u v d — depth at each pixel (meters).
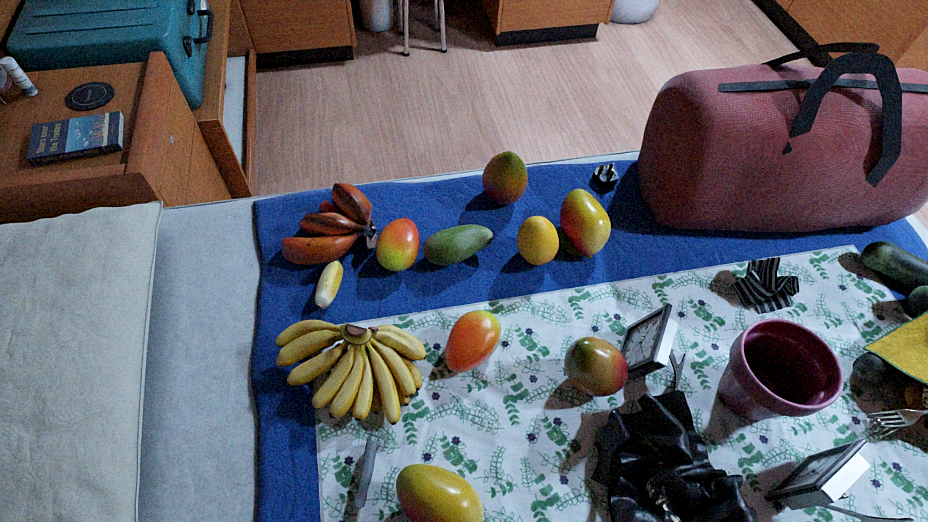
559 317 0.907
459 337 0.814
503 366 0.853
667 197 0.958
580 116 2.151
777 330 0.786
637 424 0.781
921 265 0.925
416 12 2.554
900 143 0.855
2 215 1.060
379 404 0.794
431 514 0.653
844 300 0.941
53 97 1.189
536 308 0.916
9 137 1.113
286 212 1.025
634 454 0.750
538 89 2.243
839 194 0.915
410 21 2.509
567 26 2.394
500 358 0.861
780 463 0.777
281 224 1.008
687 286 0.950
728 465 0.774
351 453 0.770
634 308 0.921
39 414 0.668
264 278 0.938
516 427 0.798
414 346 0.816
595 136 2.085
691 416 0.793
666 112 0.950
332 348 0.787
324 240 0.923
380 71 2.286
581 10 2.288
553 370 0.852
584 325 0.900
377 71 2.285
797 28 2.461
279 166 1.950
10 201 1.035
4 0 1.348
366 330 0.777
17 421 0.660
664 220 0.992
